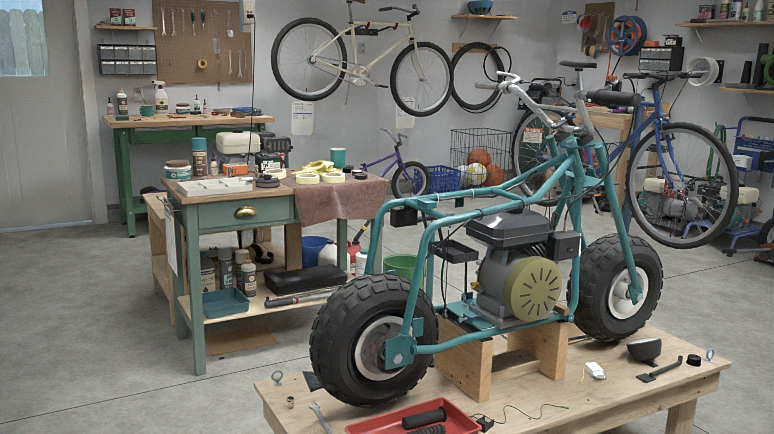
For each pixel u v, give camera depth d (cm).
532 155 653.8
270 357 296.8
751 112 494.0
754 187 498.1
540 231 172.1
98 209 506.7
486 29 641.2
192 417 247.7
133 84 498.6
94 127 491.4
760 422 252.1
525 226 169.1
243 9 296.5
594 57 614.1
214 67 522.2
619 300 212.4
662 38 556.4
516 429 165.5
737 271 428.0
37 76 475.1
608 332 204.7
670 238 359.1
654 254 207.3
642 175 590.0
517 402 178.2
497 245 167.4
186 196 258.7
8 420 243.4
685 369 198.8
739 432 245.1
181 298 304.6
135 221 519.3
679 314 355.3
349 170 312.7
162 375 278.7
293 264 349.4
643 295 209.7
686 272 424.0
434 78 626.0
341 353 157.5
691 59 534.1
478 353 174.7
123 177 463.6
